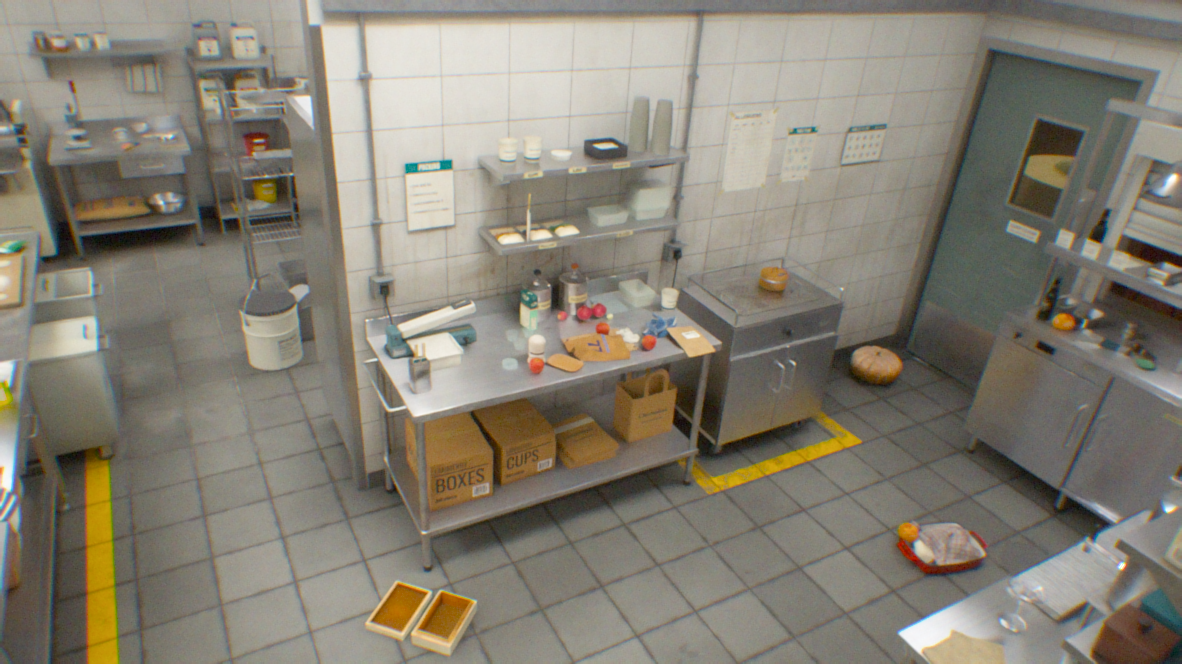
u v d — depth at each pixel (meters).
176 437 4.258
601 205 3.882
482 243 3.659
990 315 4.981
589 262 4.010
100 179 6.406
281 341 4.817
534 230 3.548
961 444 4.658
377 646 3.182
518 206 3.660
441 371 3.359
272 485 3.975
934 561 3.783
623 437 4.107
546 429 3.740
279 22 6.501
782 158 4.316
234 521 3.740
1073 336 3.928
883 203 4.899
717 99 3.922
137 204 6.212
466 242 3.616
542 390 3.324
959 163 4.962
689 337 3.714
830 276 4.981
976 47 4.648
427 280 3.611
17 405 3.100
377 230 3.352
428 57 3.146
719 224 4.319
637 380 4.122
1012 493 4.289
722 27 3.741
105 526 3.660
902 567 3.751
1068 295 4.361
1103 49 4.057
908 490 4.255
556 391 4.313
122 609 3.261
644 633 3.321
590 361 3.507
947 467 4.455
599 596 3.481
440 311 3.472
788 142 4.280
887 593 3.602
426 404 3.140
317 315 4.057
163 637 3.156
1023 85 4.512
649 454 3.996
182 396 4.589
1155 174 3.911
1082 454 3.943
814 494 4.178
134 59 6.138
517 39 3.287
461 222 3.557
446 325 3.709
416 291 3.610
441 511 3.540
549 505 3.974
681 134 3.915
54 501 3.494
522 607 3.401
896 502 4.163
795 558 3.759
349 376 3.645
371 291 3.475
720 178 4.169
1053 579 2.512
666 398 4.048
